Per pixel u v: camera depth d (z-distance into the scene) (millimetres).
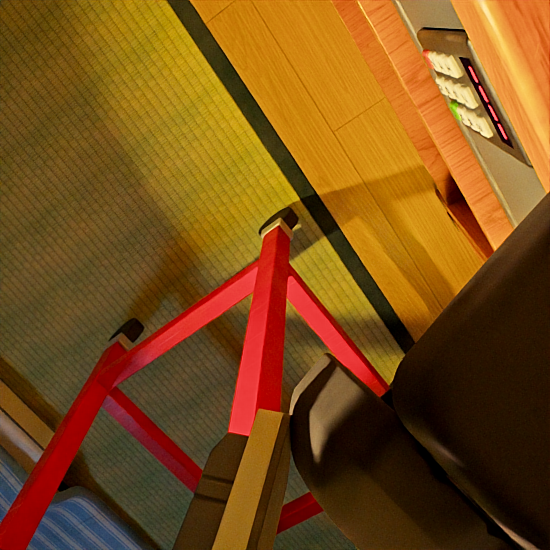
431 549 75
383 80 756
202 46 835
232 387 1097
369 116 862
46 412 1155
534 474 64
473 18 129
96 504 1217
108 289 1022
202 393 1108
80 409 794
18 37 847
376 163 892
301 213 936
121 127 895
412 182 901
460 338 67
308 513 944
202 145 899
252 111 870
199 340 1056
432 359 67
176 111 878
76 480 1231
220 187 926
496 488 64
